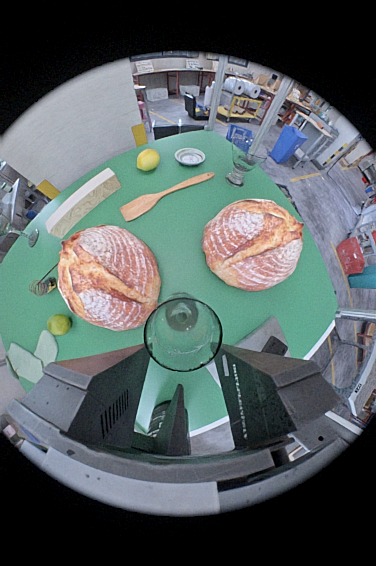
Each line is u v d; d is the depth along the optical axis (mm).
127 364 58
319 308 258
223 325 251
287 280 261
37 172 189
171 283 256
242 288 227
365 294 1137
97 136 222
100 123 185
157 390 237
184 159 274
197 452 915
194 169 280
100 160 312
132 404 54
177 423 79
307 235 274
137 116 218
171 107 1368
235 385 54
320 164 1199
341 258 1128
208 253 219
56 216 213
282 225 151
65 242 147
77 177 315
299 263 266
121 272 162
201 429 230
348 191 1350
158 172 277
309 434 52
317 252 271
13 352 214
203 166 282
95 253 146
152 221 265
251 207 171
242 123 1350
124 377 52
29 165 151
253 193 278
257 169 288
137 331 247
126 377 54
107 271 152
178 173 278
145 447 71
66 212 214
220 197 273
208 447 927
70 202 216
